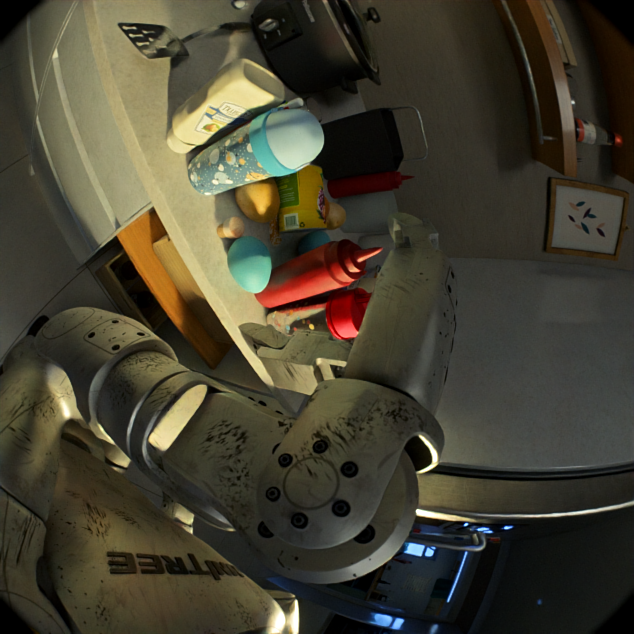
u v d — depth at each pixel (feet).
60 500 0.257
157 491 3.227
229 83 0.470
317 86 1.267
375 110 1.194
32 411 0.212
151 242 1.567
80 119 0.651
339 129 1.363
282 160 0.688
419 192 2.172
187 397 0.360
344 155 1.496
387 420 0.226
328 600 5.139
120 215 1.076
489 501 0.926
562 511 0.634
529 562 2.976
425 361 0.280
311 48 0.919
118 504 0.416
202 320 1.966
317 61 1.009
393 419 0.227
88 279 2.470
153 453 0.300
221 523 0.223
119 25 0.224
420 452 0.315
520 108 1.131
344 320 1.040
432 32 0.978
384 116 1.581
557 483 0.774
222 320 1.189
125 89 0.487
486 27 0.703
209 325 1.969
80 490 0.347
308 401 0.286
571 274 1.645
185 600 0.227
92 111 0.606
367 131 1.308
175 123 0.612
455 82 1.267
